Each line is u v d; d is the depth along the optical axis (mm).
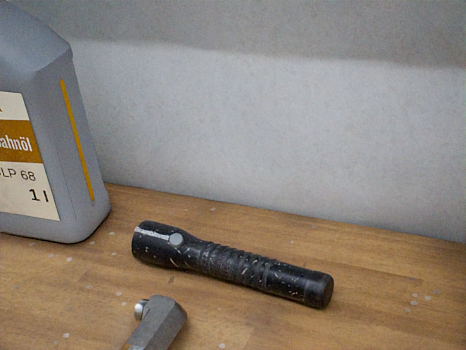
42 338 527
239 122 601
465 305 512
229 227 616
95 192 621
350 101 547
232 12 546
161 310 501
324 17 518
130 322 531
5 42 525
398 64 515
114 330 526
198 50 578
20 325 541
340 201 604
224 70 578
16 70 525
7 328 540
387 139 552
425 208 573
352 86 539
